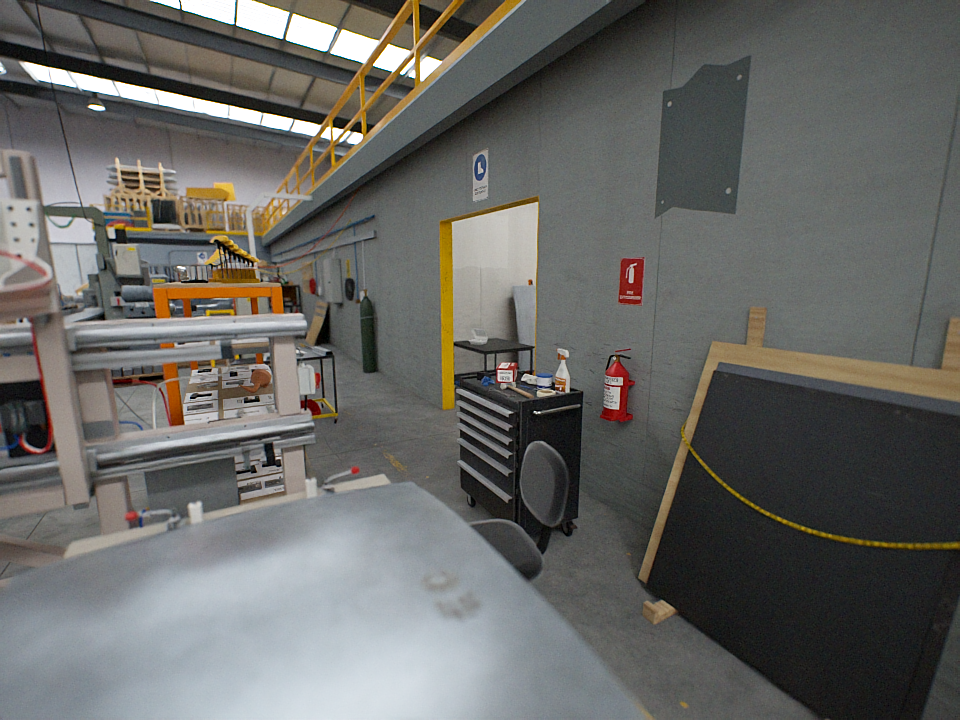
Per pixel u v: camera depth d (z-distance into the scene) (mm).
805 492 1904
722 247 2378
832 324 1982
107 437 1865
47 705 808
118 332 1771
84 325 1766
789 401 2040
